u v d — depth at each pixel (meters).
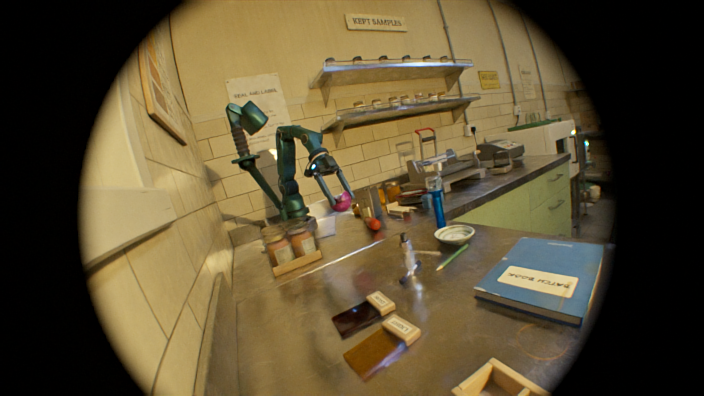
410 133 1.556
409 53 1.505
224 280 0.513
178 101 0.750
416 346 0.303
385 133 1.473
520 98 2.106
